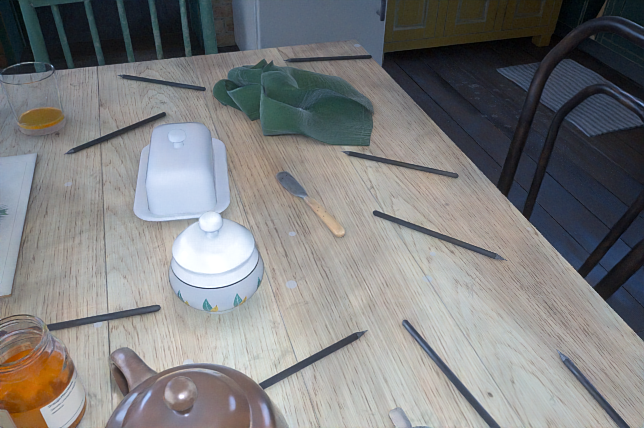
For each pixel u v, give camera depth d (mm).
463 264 668
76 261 658
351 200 761
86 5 1238
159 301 612
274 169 815
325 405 517
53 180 783
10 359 485
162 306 607
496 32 3034
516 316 606
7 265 644
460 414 513
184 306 607
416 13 2824
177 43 3105
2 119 910
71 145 854
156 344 567
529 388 536
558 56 1060
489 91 2738
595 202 2052
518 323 599
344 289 632
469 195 775
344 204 754
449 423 506
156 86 1013
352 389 531
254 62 1102
